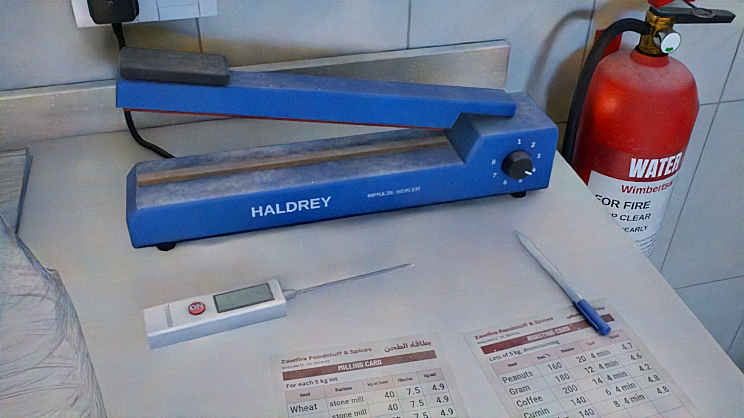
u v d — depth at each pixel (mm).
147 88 600
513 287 649
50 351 581
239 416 535
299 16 841
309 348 589
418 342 595
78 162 794
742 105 1107
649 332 608
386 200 707
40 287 639
